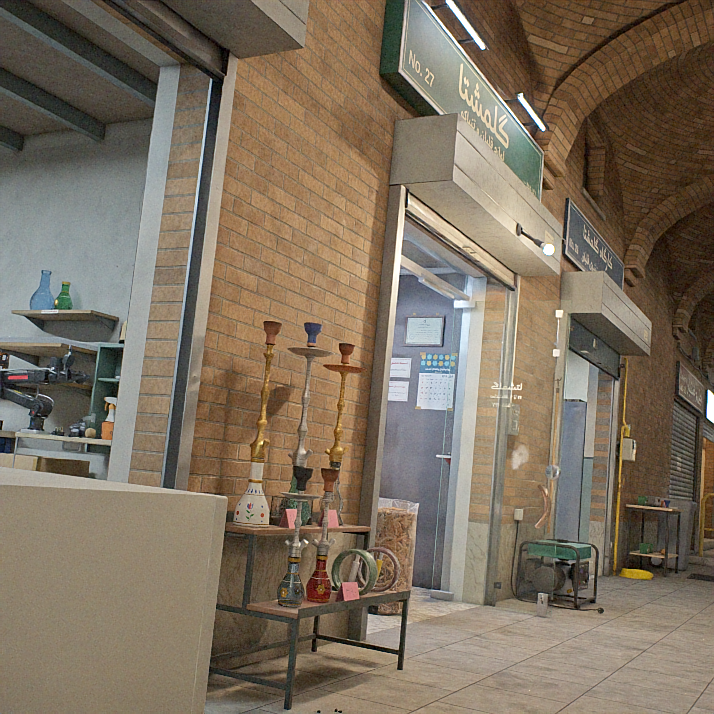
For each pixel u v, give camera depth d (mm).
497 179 5045
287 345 3813
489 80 5917
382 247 4585
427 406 6902
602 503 9214
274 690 3220
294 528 3406
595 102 6948
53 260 4920
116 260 4693
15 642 979
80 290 4784
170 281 3236
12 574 976
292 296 3839
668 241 12142
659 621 6070
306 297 3940
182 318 3182
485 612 5708
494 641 4672
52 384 4026
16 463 4246
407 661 3951
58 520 1021
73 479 1313
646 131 9012
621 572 9321
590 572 9161
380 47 4515
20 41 3976
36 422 4005
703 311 15446
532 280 6846
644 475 11084
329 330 4125
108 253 4729
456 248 5336
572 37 6633
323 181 4047
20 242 5073
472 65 5326
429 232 5023
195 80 3335
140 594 1111
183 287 3202
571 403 9598
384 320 4529
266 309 3666
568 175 7684
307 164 3923
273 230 3699
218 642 3428
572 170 7795
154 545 1129
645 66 6802
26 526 990
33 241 5022
